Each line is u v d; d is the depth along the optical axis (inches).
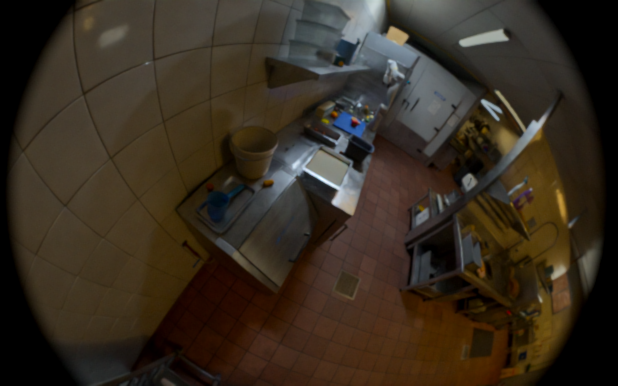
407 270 71.39
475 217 48.65
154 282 24.18
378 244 76.37
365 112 80.73
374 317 53.92
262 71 25.88
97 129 6.76
